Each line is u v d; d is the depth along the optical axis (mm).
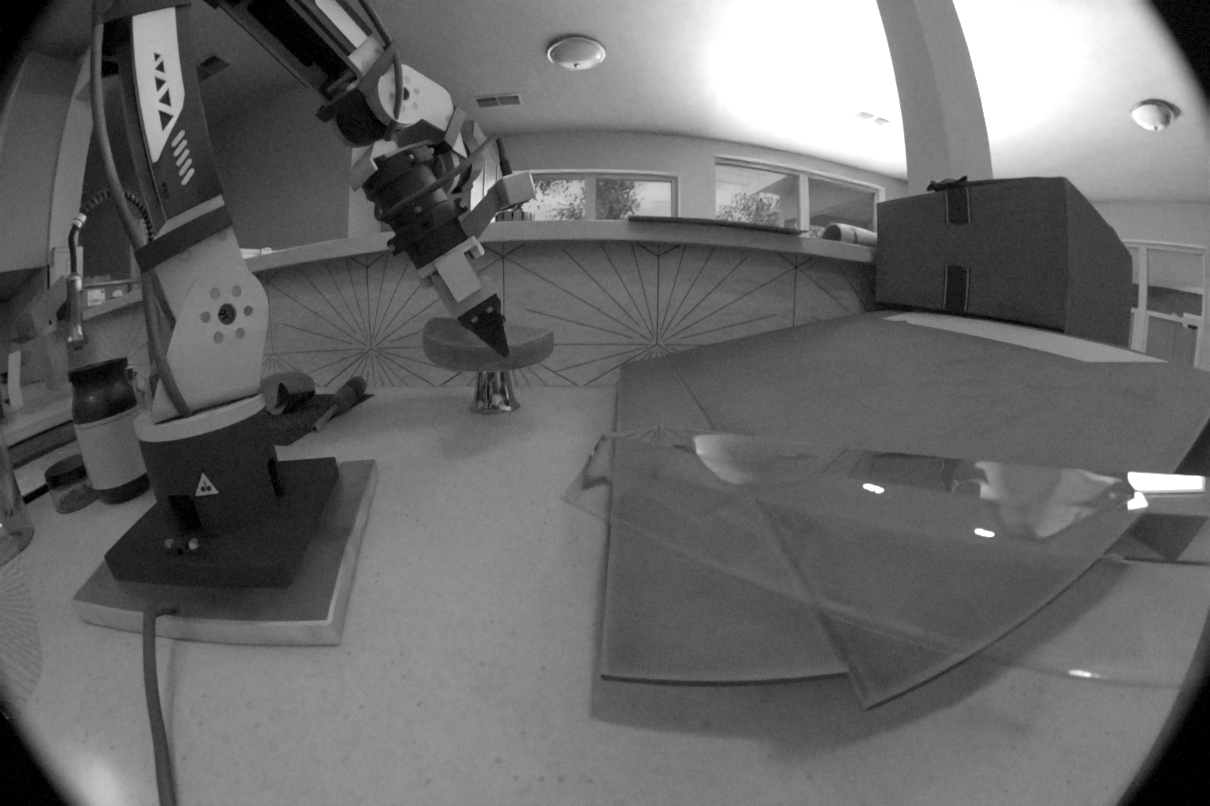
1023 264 266
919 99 580
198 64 848
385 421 451
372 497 274
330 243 530
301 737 84
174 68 80
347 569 176
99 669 52
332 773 74
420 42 1408
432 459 350
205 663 95
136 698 55
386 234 533
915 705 94
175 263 124
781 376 347
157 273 115
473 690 127
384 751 90
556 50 1599
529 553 223
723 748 100
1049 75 653
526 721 115
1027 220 247
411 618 162
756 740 101
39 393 432
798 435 225
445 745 99
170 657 87
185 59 83
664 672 94
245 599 128
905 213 450
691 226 549
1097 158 917
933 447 159
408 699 116
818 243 557
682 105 2323
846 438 201
